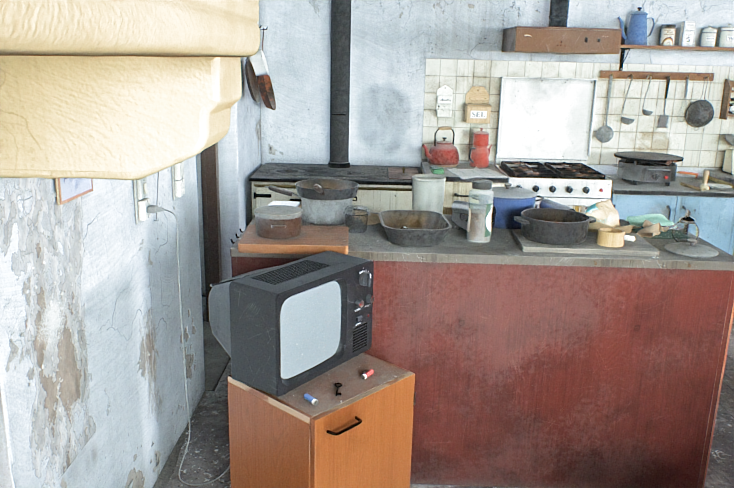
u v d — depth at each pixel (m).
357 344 2.131
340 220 2.720
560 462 2.560
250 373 1.906
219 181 3.935
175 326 2.741
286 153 4.682
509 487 2.589
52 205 1.662
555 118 4.533
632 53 4.483
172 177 2.636
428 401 2.505
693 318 2.410
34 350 1.593
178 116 1.312
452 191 4.158
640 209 4.169
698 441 2.529
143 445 2.390
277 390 1.859
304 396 1.884
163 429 2.627
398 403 2.033
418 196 2.784
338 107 4.423
